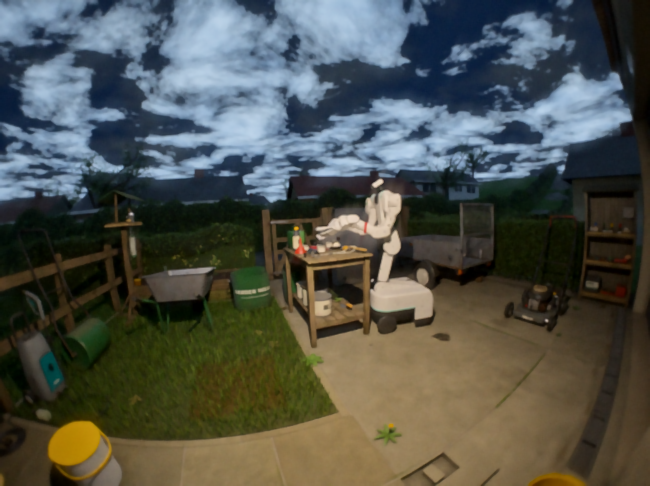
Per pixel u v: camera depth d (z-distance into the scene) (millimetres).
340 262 1822
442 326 1897
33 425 406
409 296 1891
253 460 729
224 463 690
